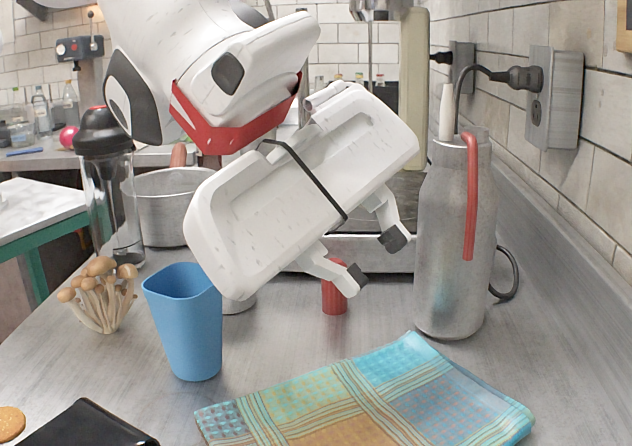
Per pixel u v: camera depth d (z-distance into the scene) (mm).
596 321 409
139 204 707
